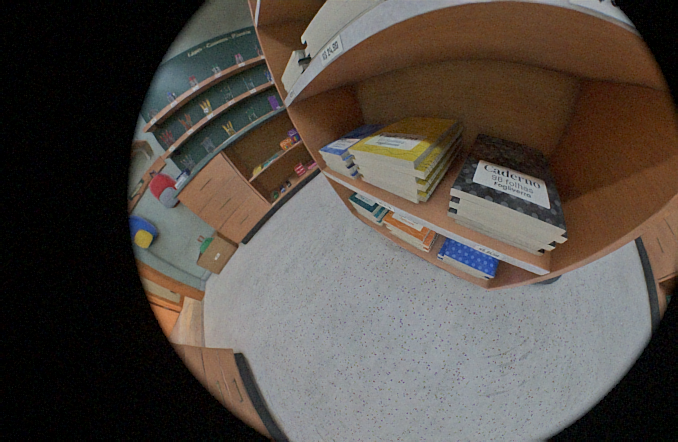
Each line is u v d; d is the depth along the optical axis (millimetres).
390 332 391
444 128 305
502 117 286
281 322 363
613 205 55
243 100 552
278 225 903
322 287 543
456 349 307
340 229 813
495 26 54
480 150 271
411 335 376
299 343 304
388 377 241
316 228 839
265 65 556
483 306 413
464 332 353
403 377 241
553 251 159
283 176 1262
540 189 167
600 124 74
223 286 399
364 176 351
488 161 238
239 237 664
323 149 436
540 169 202
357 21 62
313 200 1074
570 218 141
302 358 249
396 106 455
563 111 166
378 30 66
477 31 72
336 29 81
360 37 76
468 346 306
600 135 78
